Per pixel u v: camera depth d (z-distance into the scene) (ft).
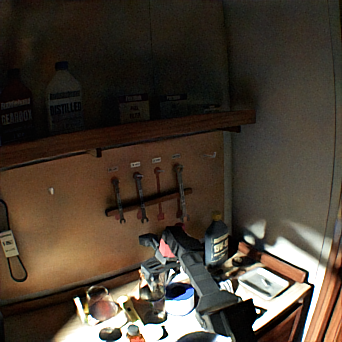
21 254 2.831
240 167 4.210
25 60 2.519
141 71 3.280
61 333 2.651
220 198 4.295
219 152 4.107
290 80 3.128
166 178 3.707
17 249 2.796
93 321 2.799
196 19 3.523
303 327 3.489
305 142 3.150
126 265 3.631
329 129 2.820
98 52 2.948
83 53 2.858
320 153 2.992
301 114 3.114
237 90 3.931
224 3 3.666
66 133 2.369
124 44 3.088
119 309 3.152
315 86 2.846
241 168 4.196
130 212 3.519
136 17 3.080
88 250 3.299
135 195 3.512
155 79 3.400
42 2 2.433
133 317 2.885
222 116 3.262
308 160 3.161
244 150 4.071
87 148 2.499
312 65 2.800
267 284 3.304
